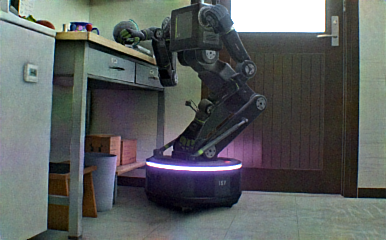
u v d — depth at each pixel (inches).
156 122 122.32
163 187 92.57
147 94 123.53
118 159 106.97
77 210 69.35
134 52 91.89
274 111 120.12
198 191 90.77
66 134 115.90
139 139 122.62
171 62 106.13
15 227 58.75
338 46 118.51
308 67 119.81
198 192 90.75
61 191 74.36
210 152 96.83
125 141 110.50
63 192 74.30
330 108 117.24
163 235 74.70
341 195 113.22
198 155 93.67
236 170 96.16
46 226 67.01
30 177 62.95
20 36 60.51
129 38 94.11
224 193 92.87
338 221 86.65
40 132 65.89
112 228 77.51
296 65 120.40
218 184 92.17
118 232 75.15
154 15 125.50
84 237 70.87
